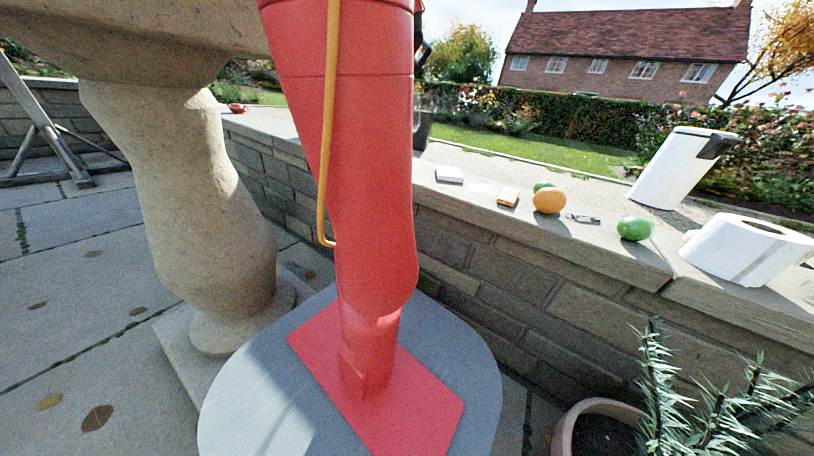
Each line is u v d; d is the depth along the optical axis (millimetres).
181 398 570
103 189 1398
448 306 778
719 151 1657
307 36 103
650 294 435
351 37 104
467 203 547
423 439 334
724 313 365
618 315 480
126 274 875
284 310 674
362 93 118
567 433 390
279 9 101
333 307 513
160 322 638
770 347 371
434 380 405
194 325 603
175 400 566
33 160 1637
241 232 487
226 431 325
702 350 422
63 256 916
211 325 585
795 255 333
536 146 4300
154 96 327
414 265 221
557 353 598
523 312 613
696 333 424
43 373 584
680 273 385
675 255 433
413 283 233
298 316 494
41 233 1014
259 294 586
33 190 1301
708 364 426
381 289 209
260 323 617
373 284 203
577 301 517
